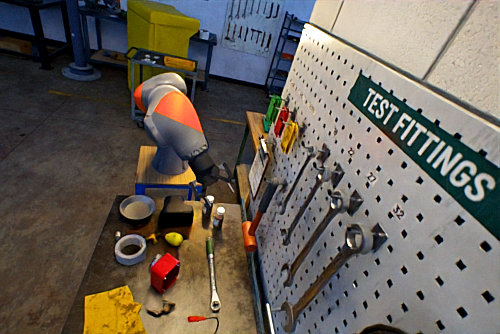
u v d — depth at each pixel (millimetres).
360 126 515
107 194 2339
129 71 3940
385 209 428
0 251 1730
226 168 831
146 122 736
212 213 1279
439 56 394
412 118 396
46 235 1896
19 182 2205
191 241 1120
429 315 336
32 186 2206
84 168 2523
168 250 1058
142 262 990
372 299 432
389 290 401
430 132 364
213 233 1183
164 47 3355
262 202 882
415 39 436
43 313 1518
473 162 306
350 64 573
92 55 4458
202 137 781
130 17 3470
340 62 613
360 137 511
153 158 1669
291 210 782
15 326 1439
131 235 1019
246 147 3614
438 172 346
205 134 3616
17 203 2043
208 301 936
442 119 350
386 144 442
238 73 5531
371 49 543
